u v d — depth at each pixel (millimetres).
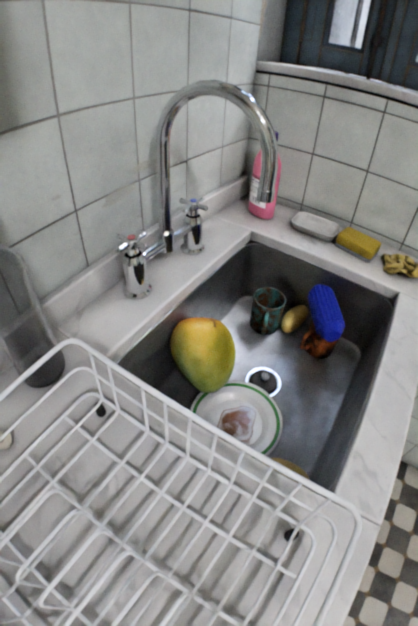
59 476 342
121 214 569
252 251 812
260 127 371
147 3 367
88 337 522
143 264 553
